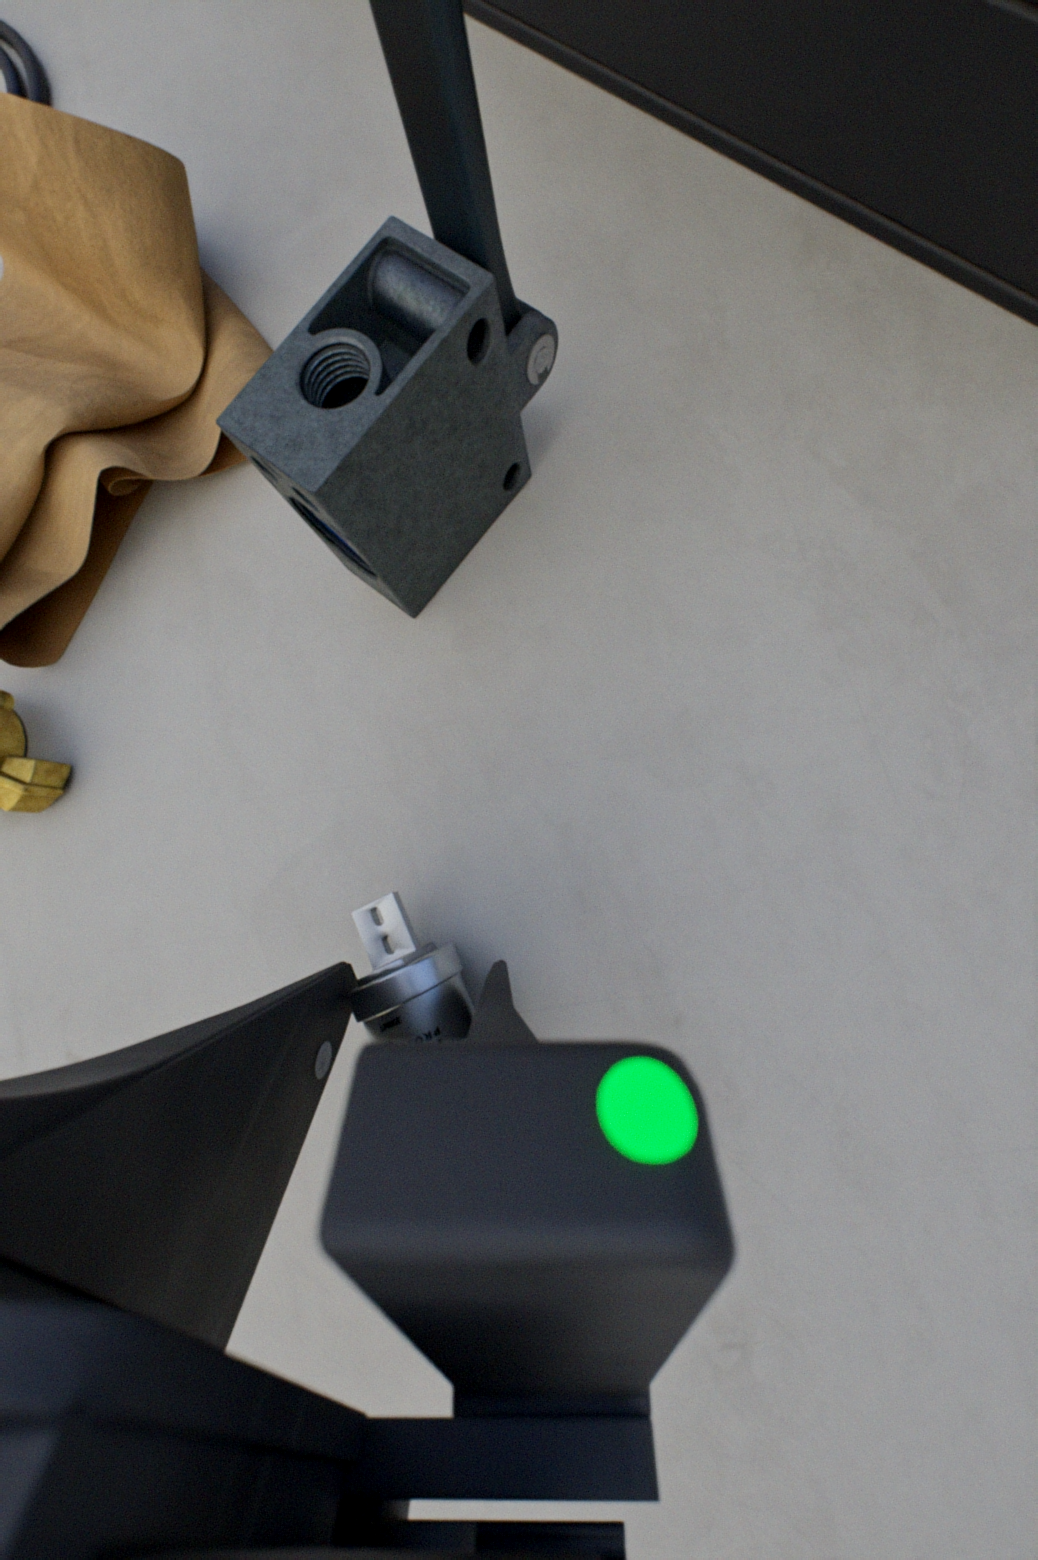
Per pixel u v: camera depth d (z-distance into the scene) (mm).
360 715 166
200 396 184
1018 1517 123
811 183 168
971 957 140
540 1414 54
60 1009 164
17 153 145
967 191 146
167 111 207
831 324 167
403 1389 140
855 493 159
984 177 142
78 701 177
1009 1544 123
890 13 131
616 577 163
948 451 158
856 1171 136
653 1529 131
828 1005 142
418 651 167
